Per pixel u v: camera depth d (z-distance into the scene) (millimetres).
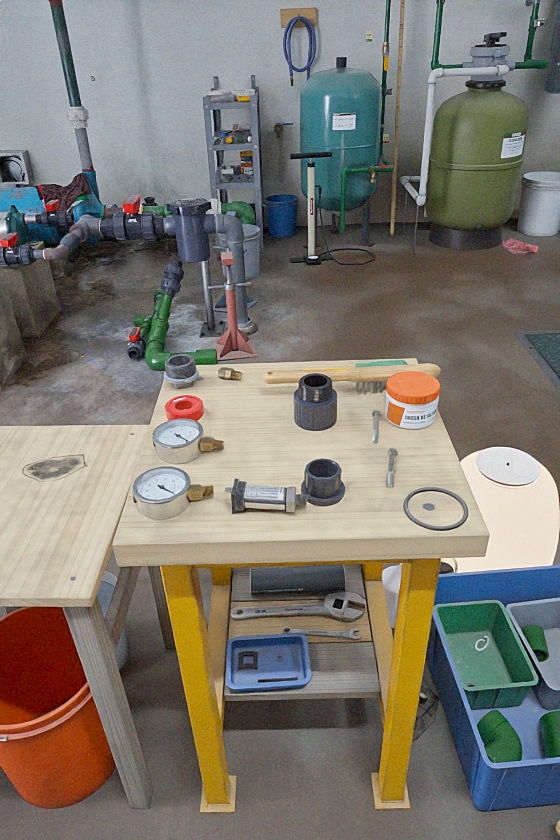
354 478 753
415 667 841
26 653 1119
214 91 3282
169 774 1101
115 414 2138
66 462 968
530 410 2071
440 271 3232
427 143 3099
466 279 3121
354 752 1123
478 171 3242
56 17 2932
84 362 2482
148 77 3560
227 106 3170
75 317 2875
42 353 2564
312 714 1187
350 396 918
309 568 1156
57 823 1039
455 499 714
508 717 1165
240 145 3273
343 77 3119
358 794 1062
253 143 3264
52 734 935
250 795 1066
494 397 2149
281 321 2758
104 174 3853
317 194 3421
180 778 1095
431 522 683
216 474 769
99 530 835
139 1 3360
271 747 1136
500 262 3318
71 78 3074
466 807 1039
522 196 3674
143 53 3494
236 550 676
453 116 3183
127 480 925
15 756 949
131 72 3546
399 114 3672
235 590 1178
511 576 1264
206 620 1384
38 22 3411
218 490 742
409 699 882
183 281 3234
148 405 2182
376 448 804
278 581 1141
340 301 2932
